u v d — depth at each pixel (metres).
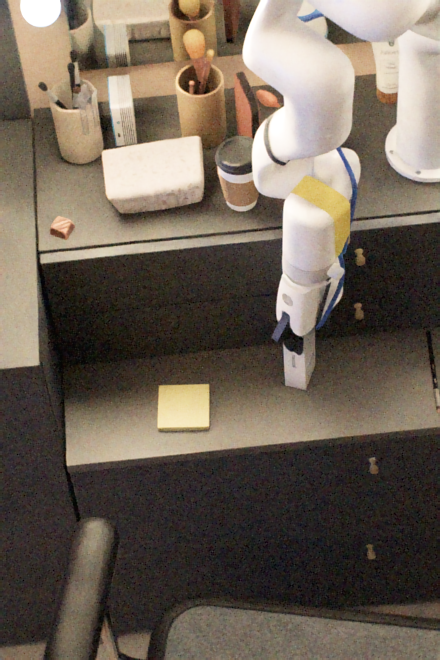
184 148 2.425
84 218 2.427
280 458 2.529
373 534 2.743
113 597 2.836
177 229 2.406
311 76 2.002
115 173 2.406
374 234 2.402
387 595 2.921
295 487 2.601
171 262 2.411
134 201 2.394
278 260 2.430
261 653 2.428
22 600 2.816
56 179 2.474
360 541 2.757
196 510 2.630
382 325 2.581
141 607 2.874
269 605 2.481
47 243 2.403
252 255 2.415
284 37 2.016
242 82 2.361
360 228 2.393
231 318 2.531
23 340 2.305
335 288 2.376
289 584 2.856
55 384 2.482
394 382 2.545
